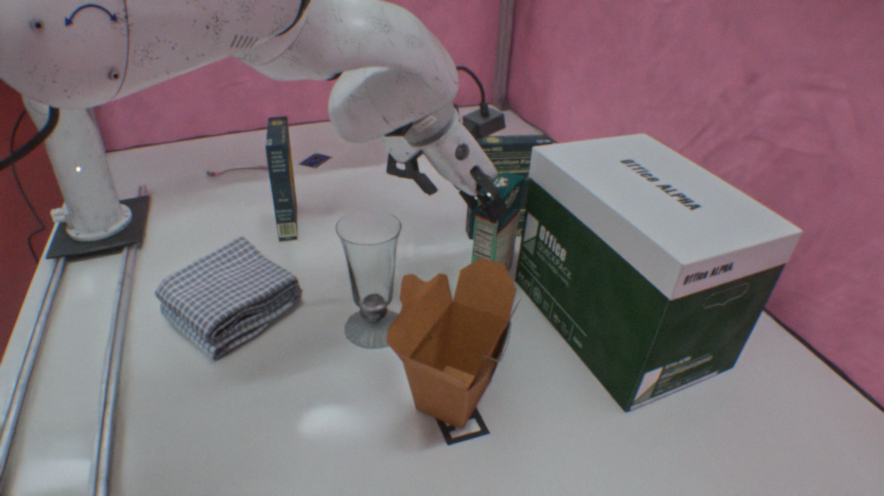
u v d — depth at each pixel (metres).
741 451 0.622
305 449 0.622
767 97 0.772
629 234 0.603
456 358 0.728
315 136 1.382
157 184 1.157
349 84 0.541
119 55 0.237
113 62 0.237
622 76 1.091
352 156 1.284
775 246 0.590
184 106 1.316
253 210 1.069
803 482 0.582
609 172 0.702
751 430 0.648
